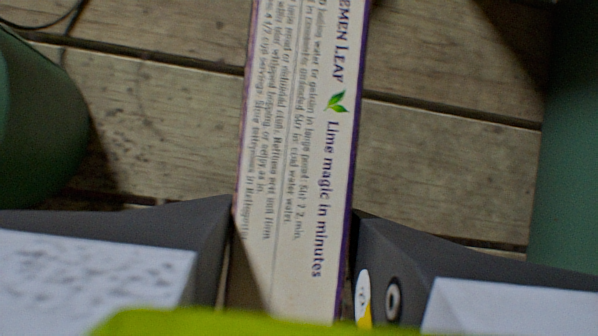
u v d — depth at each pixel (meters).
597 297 0.056
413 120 0.288
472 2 0.295
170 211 0.080
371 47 0.284
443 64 0.292
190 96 0.265
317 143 0.097
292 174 0.097
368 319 0.082
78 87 0.252
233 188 0.269
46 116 0.189
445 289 0.053
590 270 0.245
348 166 0.097
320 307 0.096
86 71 0.255
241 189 0.097
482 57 0.296
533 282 0.062
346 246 0.097
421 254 0.070
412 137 0.288
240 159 0.098
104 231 0.060
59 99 0.207
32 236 0.052
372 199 0.283
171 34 0.263
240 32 0.270
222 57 0.268
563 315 0.051
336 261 0.096
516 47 0.301
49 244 0.051
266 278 0.096
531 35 0.303
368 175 0.283
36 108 0.178
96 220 0.065
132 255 0.051
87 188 0.256
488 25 0.297
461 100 0.294
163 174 0.262
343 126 0.097
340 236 0.096
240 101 0.270
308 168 0.097
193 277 0.055
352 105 0.097
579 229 0.257
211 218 0.078
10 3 0.249
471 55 0.295
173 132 0.263
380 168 0.284
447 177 0.292
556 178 0.281
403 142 0.287
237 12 0.270
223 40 0.268
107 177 0.257
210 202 0.097
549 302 0.053
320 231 0.097
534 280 0.063
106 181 0.257
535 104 0.303
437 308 0.054
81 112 0.240
